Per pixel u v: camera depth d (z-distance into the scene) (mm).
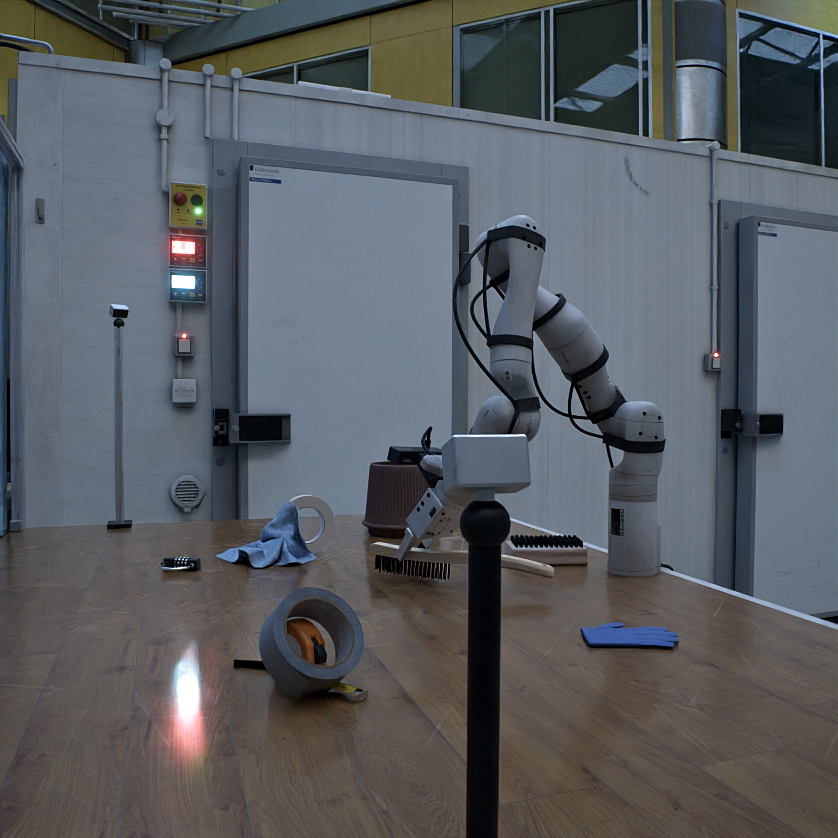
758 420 3464
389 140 3047
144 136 2733
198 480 2819
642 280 3469
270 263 2758
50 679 849
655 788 613
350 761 663
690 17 7281
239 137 2848
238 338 2782
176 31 9796
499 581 398
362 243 2873
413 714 767
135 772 636
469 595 400
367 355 2890
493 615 395
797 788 607
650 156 3472
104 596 1226
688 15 7283
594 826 557
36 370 2628
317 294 2820
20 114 2589
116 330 1911
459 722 748
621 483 1398
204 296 2776
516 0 7772
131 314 2733
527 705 791
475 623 396
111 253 2705
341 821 564
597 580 1362
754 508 3540
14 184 1842
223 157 2801
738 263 3613
